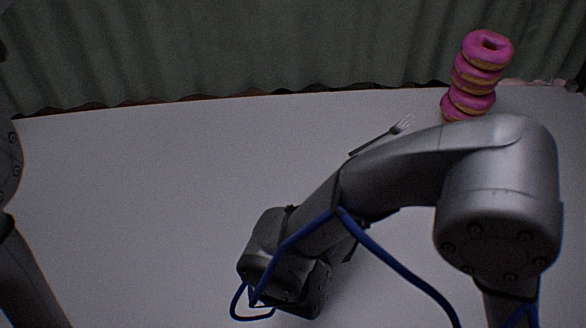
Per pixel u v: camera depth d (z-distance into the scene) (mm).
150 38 775
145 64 851
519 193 163
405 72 915
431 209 725
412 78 951
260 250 342
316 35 844
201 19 763
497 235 167
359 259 664
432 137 209
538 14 814
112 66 843
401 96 924
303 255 306
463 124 205
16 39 745
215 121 874
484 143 188
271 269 315
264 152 816
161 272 648
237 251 676
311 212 267
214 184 766
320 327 591
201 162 801
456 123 208
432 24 820
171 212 725
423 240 685
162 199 743
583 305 586
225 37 803
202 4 733
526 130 187
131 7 727
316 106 902
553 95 939
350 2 766
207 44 811
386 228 702
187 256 669
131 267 653
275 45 843
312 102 910
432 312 601
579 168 783
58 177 777
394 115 883
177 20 770
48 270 641
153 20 746
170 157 809
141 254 669
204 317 601
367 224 236
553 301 597
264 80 910
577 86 931
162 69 840
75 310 597
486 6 780
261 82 922
